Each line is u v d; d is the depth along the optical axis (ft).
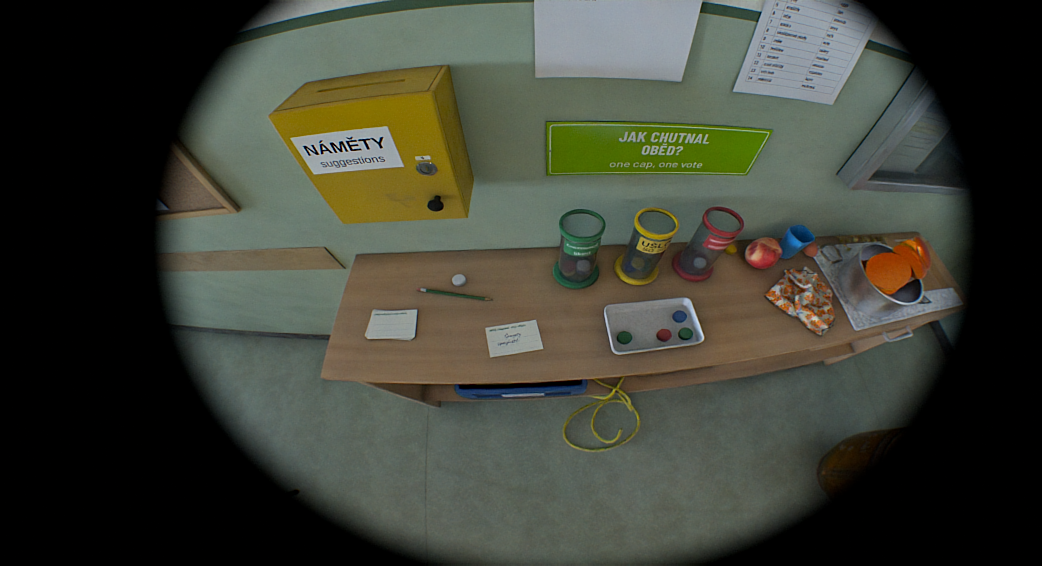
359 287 2.391
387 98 1.123
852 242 2.883
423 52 1.292
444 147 1.360
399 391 2.919
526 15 1.199
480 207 2.250
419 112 1.195
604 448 3.754
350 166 1.381
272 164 1.700
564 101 1.597
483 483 3.413
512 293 2.426
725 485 3.393
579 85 1.522
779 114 1.698
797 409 4.039
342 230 2.328
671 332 2.238
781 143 1.895
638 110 1.668
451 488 3.336
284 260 2.579
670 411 4.109
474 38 1.267
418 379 1.962
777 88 1.532
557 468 3.591
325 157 1.315
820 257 2.721
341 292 3.212
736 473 3.492
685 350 2.162
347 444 3.558
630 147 1.869
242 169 1.686
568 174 2.025
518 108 1.612
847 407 3.986
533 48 1.337
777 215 2.579
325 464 3.326
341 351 2.039
